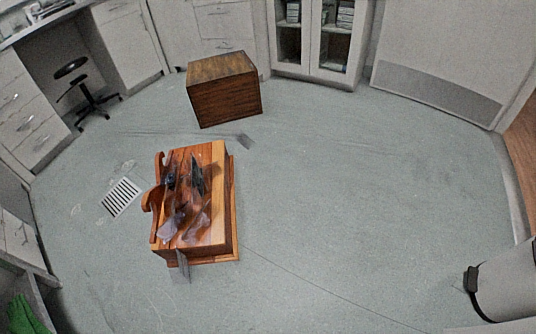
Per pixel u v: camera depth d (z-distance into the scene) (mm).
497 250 564
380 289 566
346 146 979
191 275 635
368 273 604
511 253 388
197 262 655
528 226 587
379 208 753
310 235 708
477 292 462
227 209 717
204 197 688
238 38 1202
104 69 1470
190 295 592
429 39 910
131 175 951
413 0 805
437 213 710
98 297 567
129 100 1541
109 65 1363
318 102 1245
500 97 842
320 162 922
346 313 534
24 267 423
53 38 1032
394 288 561
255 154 979
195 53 1480
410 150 941
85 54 1354
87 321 504
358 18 900
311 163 922
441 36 855
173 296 588
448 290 521
